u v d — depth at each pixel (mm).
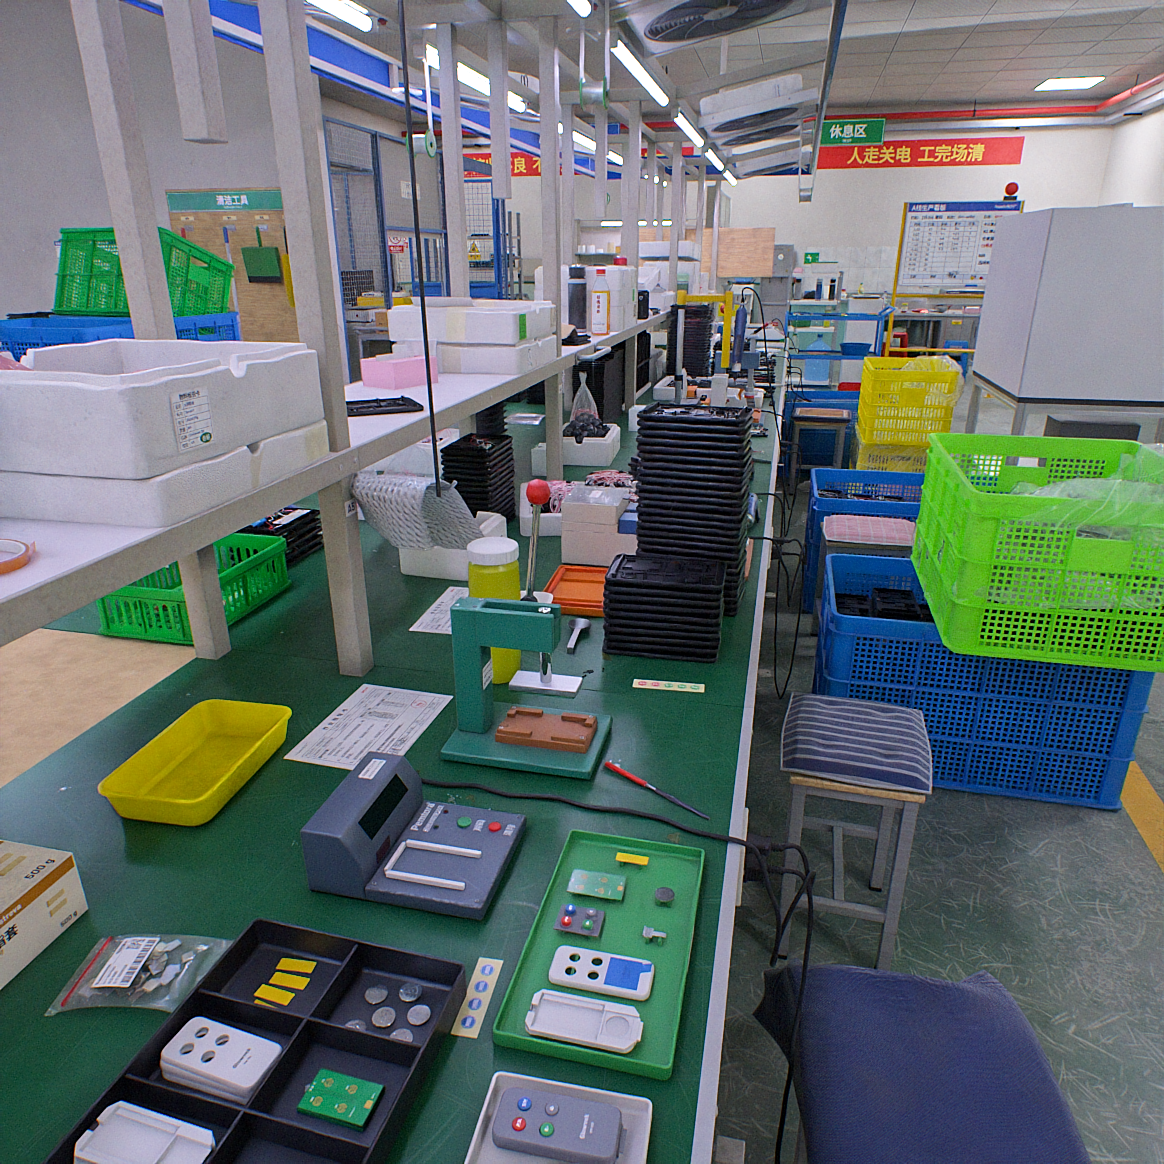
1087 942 1774
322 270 1097
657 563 1406
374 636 1443
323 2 1740
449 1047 693
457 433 2640
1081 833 2108
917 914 1850
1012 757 2203
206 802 949
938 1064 1001
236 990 743
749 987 1667
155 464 833
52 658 1371
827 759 1569
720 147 4436
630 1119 632
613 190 11929
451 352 1949
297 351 1067
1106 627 1900
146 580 1545
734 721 1177
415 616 1522
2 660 1364
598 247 12255
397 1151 613
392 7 2004
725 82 2971
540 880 878
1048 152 10583
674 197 4237
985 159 10761
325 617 1519
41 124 5588
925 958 1735
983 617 1899
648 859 904
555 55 2008
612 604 1337
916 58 8175
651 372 4245
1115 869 1984
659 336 5155
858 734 1648
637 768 1069
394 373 1710
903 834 1555
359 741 1129
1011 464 4046
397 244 9118
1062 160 10579
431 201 7089
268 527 1764
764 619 3351
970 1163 892
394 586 1661
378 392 1691
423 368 1776
